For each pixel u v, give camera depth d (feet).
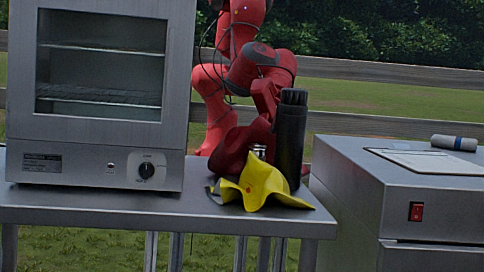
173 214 4.157
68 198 4.291
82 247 11.665
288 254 12.365
